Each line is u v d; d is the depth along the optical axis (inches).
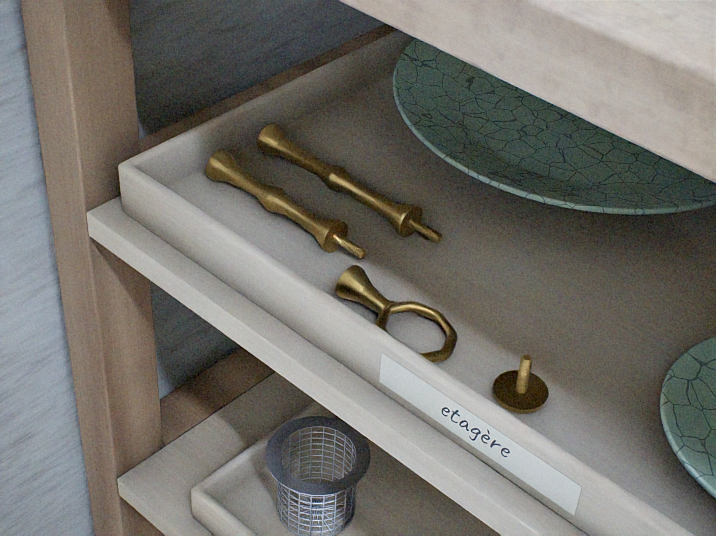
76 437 35.76
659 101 14.55
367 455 31.99
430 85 31.41
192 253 26.69
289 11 33.84
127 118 27.72
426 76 31.65
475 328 25.27
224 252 25.73
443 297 26.00
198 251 26.47
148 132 31.90
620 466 22.48
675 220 28.63
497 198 28.95
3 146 28.46
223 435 35.55
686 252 27.68
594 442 22.92
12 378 32.48
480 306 25.83
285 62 34.76
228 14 32.05
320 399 24.54
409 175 29.51
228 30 32.34
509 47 15.81
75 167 27.45
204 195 28.43
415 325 25.25
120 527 35.58
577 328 25.44
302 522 32.91
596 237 27.95
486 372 24.26
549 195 27.39
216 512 31.92
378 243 27.35
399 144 30.56
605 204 27.24
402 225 27.16
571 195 27.65
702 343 24.07
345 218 28.02
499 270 26.82
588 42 14.89
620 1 15.21
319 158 29.89
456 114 30.78
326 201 28.50
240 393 36.95
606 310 25.94
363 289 25.22
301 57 35.20
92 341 31.06
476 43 16.19
